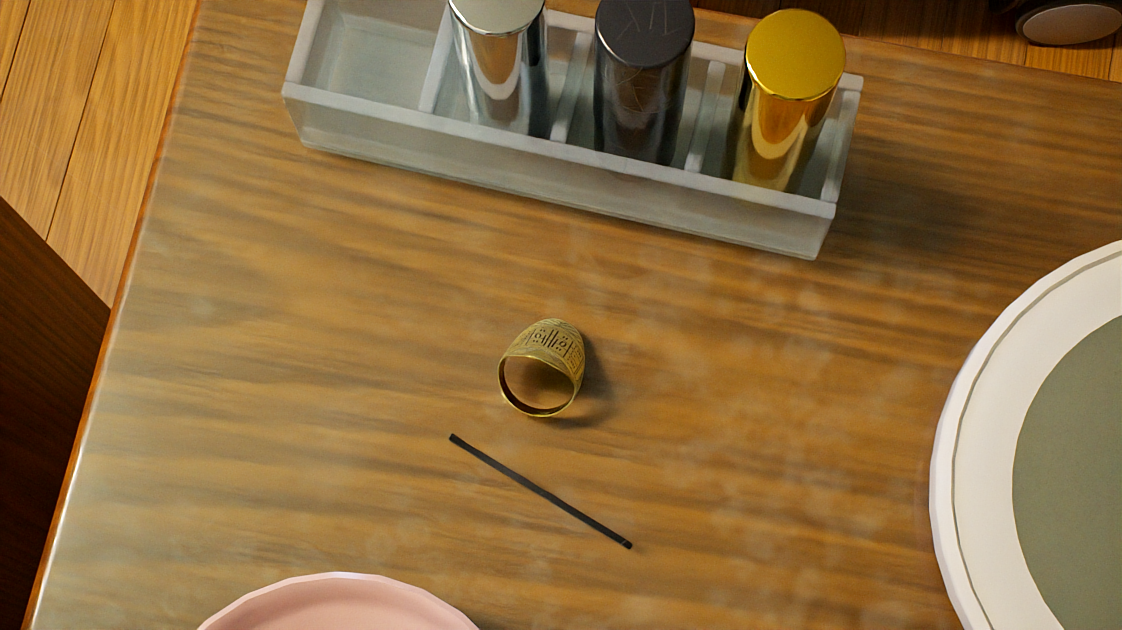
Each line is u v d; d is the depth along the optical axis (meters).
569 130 0.463
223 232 0.458
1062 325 0.426
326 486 0.441
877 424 0.443
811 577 0.433
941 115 0.463
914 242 0.454
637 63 0.377
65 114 1.254
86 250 1.229
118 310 0.453
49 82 1.260
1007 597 0.410
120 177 1.242
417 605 0.410
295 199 0.460
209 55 0.470
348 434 0.444
